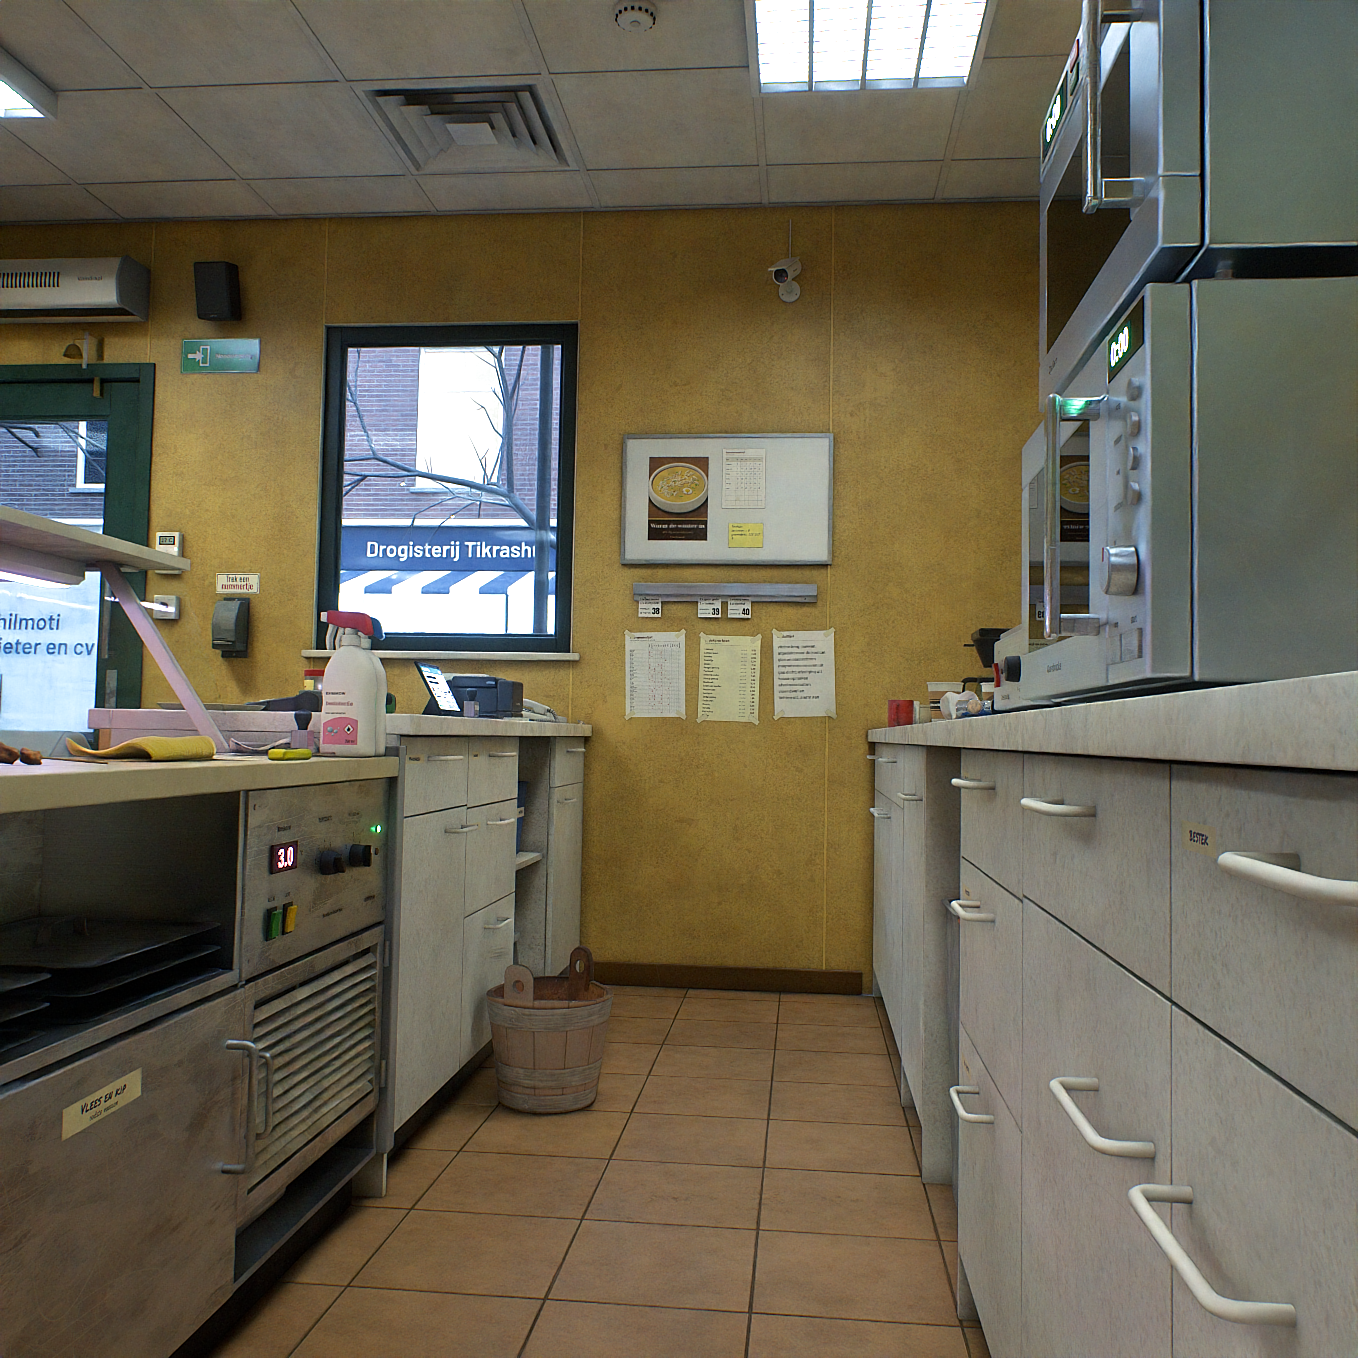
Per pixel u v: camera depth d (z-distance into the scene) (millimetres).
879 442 4271
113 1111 1350
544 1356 1713
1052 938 1190
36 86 3576
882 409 4276
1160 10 899
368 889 2157
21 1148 1191
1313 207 880
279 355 4507
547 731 3566
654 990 4179
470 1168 2443
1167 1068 812
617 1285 1937
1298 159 883
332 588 4464
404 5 3196
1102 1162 982
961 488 4234
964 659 4200
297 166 4123
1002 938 1485
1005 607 4197
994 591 4203
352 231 4507
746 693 4265
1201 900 747
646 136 3871
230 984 1649
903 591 4234
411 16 3245
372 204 4412
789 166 4047
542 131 3851
